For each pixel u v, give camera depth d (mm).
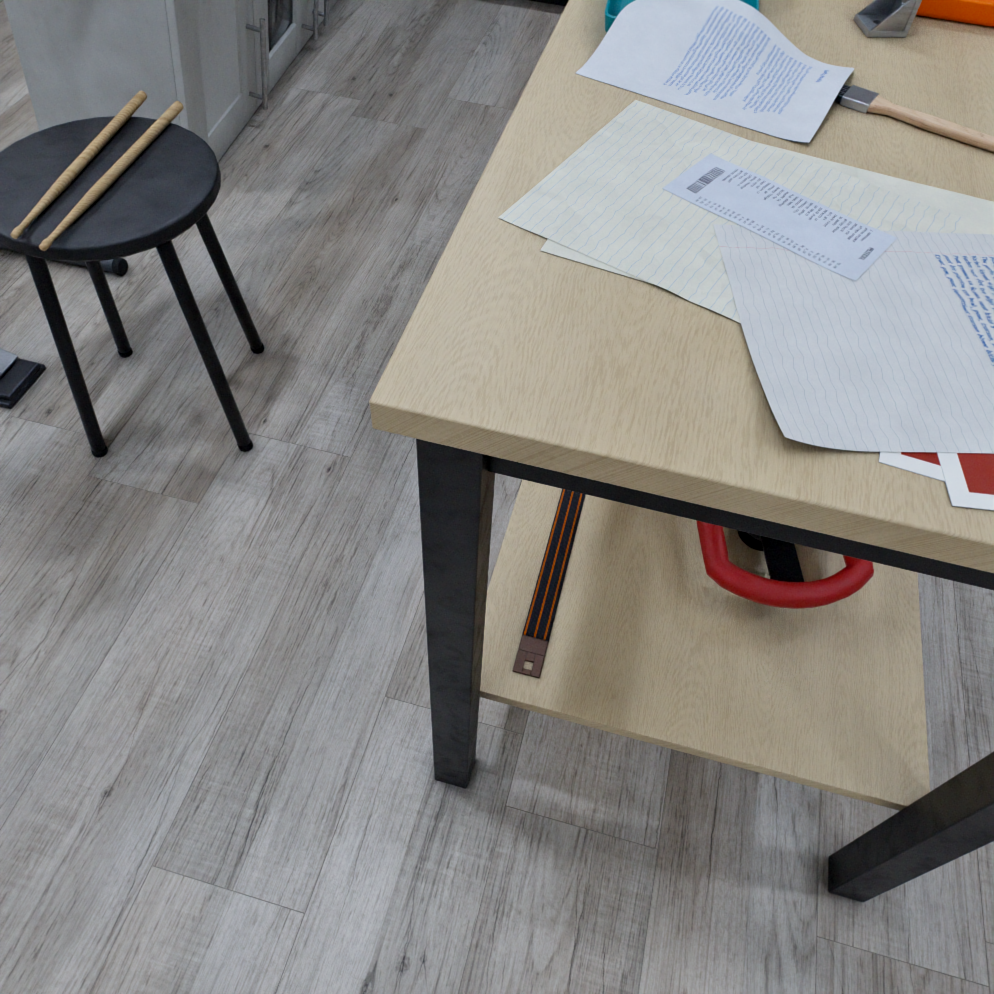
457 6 2451
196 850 1008
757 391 484
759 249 564
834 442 459
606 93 690
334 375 1506
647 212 586
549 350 498
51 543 1264
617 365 493
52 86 1686
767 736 898
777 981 949
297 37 2188
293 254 1712
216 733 1097
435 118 2062
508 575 1007
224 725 1103
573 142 641
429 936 962
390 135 2005
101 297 1383
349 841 1021
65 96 1698
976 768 740
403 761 1084
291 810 1041
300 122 2024
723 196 601
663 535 1053
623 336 508
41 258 1095
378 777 1070
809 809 1069
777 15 795
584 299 528
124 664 1150
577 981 941
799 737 898
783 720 909
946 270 557
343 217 1797
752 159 634
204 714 1111
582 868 1014
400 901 983
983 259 568
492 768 1084
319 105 2076
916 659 962
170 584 1229
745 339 512
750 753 885
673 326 516
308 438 1413
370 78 2169
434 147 1981
